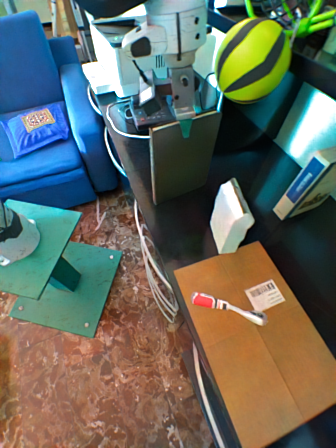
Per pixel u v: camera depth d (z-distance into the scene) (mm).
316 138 637
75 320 1026
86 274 1158
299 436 332
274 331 420
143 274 1177
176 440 798
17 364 926
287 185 653
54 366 927
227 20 416
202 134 472
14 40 1124
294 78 589
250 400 357
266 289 467
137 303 1090
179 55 301
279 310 443
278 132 761
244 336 414
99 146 1131
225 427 499
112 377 911
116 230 1332
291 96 642
